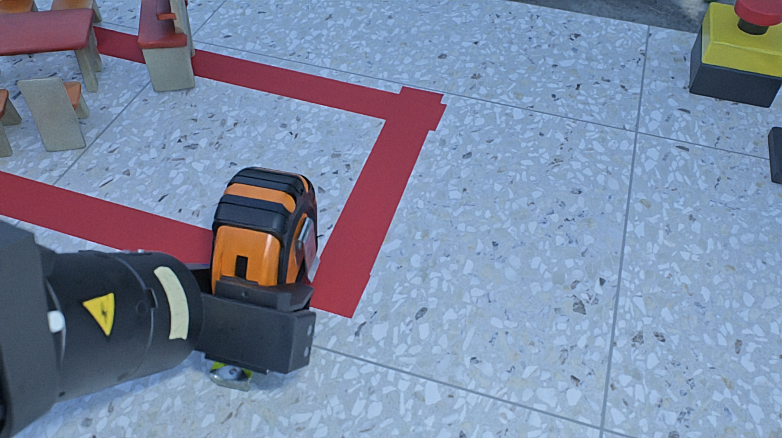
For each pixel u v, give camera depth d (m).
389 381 0.414
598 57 0.648
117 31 0.661
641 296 0.460
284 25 0.675
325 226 0.497
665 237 0.496
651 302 0.457
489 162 0.547
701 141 0.569
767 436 0.395
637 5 2.263
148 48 0.558
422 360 0.424
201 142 0.556
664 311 0.452
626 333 0.440
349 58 0.639
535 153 0.555
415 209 0.510
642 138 0.570
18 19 0.576
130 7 0.691
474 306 0.452
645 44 0.664
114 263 0.279
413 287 0.462
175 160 0.541
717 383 0.417
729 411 0.405
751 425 0.399
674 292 0.463
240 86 0.607
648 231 0.500
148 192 0.517
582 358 0.427
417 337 0.435
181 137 0.560
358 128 0.572
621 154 0.556
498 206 0.514
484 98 0.602
